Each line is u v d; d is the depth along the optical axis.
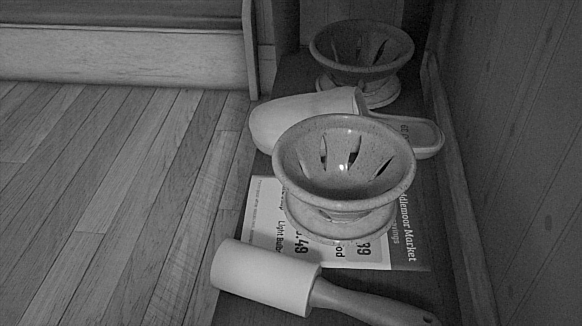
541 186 0.414
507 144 0.504
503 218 0.503
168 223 0.767
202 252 0.721
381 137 0.539
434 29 0.904
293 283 0.425
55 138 0.944
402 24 0.783
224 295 0.472
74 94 1.062
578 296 0.343
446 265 0.491
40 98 1.054
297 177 0.528
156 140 0.930
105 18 0.939
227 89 1.059
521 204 0.456
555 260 0.381
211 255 0.717
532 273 0.423
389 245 0.511
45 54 1.051
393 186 0.491
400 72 0.777
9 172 0.872
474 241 0.580
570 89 0.372
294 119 0.599
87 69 1.066
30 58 1.064
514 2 0.508
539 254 0.411
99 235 0.753
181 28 0.952
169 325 0.632
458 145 0.709
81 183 0.844
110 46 1.017
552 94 0.403
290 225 0.537
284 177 0.470
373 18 0.903
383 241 0.515
